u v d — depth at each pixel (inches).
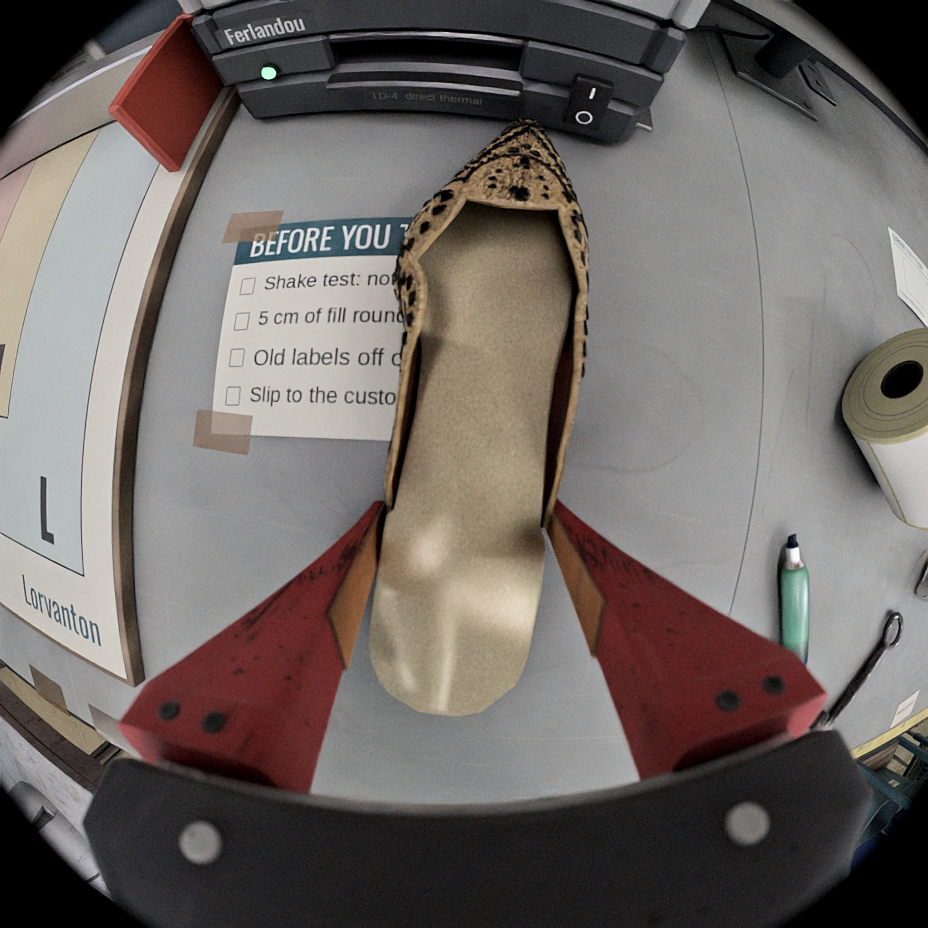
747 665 2.15
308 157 6.26
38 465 5.75
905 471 4.73
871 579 6.85
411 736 6.57
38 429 5.73
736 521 6.65
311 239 6.28
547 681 6.61
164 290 6.24
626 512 6.58
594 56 4.06
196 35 3.82
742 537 6.67
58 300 5.67
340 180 6.30
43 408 5.73
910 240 6.74
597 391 6.52
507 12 3.43
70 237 5.63
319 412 6.36
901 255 6.65
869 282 6.68
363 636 6.51
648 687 2.30
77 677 6.33
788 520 6.70
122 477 5.96
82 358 5.75
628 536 6.59
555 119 5.77
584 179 6.43
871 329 6.70
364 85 4.86
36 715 10.41
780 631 6.76
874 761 32.22
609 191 6.45
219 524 6.39
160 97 4.02
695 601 3.01
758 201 6.54
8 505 5.73
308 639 2.90
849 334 6.68
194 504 6.37
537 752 6.65
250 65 4.27
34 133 4.36
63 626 5.84
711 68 6.43
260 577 6.43
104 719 6.36
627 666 2.69
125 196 5.67
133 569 6.35
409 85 4.88
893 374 5.28
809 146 6.56
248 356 6.30
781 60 5.47
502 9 3.38
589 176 6.43
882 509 6.81
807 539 6.73
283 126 6.22
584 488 6.55
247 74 4.49
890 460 4.98
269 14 3.18
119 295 5.75
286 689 2.35
